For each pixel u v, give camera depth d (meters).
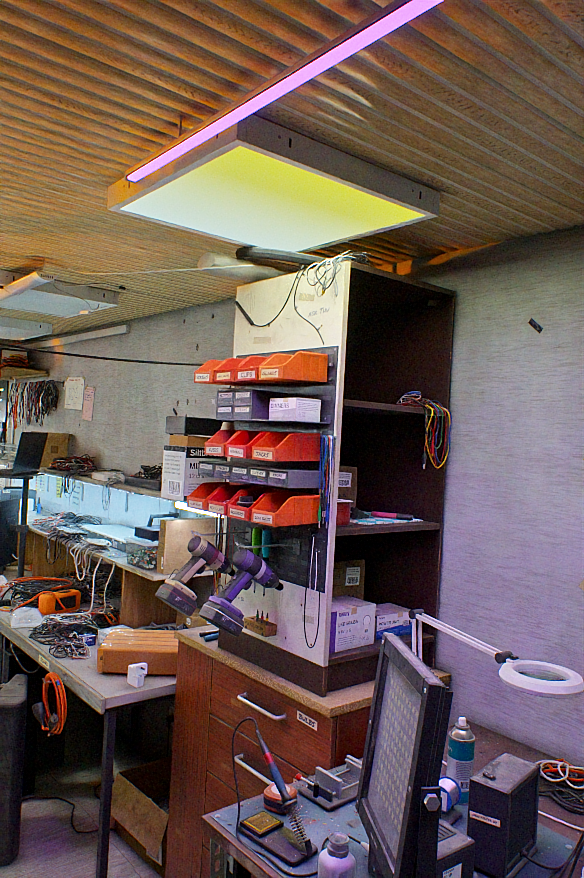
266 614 2.080
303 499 1.856
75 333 4.577
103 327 4.239
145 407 3.773
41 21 1.072
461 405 2.156
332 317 1.908
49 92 1.298
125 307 3.556
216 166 1.461
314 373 1.867
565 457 1.883
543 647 1.910
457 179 1.605
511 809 1.323
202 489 2.167
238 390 2.007
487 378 2.087
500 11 0.984
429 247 2.179
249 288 2.219
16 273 2.867
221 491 2.078
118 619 3.173
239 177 1.516
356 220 1.766
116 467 4.018
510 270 2.041
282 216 1.767
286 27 1.051
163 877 2.615
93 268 2.726
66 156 1.599
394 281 2.025
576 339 1.873
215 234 1.960
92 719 4.012
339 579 2.300
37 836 2.845
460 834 1.292
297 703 1.934
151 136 1.462
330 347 1.903
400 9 0.883
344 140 1.432
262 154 1.380
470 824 1.344
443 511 2.192
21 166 1.676
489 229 1.956
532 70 1.130
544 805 1.608
